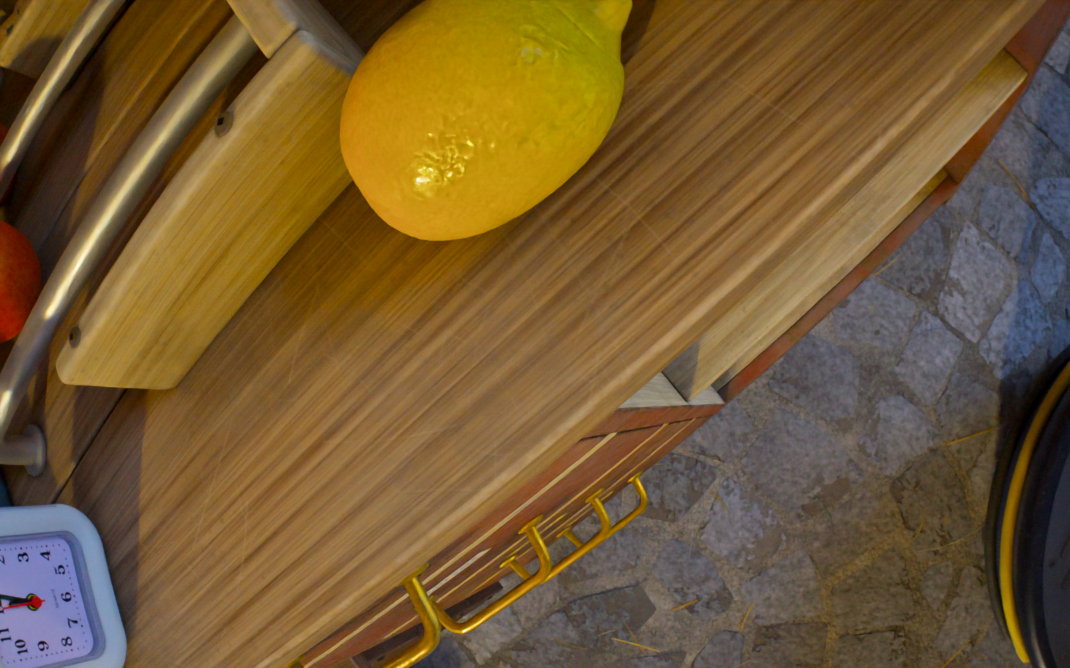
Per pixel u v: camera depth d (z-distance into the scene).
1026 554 0.550
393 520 0.205
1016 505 0.620
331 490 0.215
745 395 0.931
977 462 0.791
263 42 0.169
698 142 0.181
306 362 0.223
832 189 0.167
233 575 0.229
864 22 0.164
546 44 0.145
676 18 0.186
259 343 0.232
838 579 0.853
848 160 0.165
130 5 0.300
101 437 0.267
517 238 0.198
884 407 0.853
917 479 0.824
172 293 0.202
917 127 0.172
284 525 0.221
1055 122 0.767
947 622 0.778
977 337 0.807
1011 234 0.795
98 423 0.269
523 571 0.659
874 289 0.873
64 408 0.282
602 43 0.155
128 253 0.182
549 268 0.194
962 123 0.462
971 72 0.165
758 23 0.176
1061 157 0.765
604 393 0.185
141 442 0.254
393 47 0.150
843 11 0.167
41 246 0.307
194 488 0.240
